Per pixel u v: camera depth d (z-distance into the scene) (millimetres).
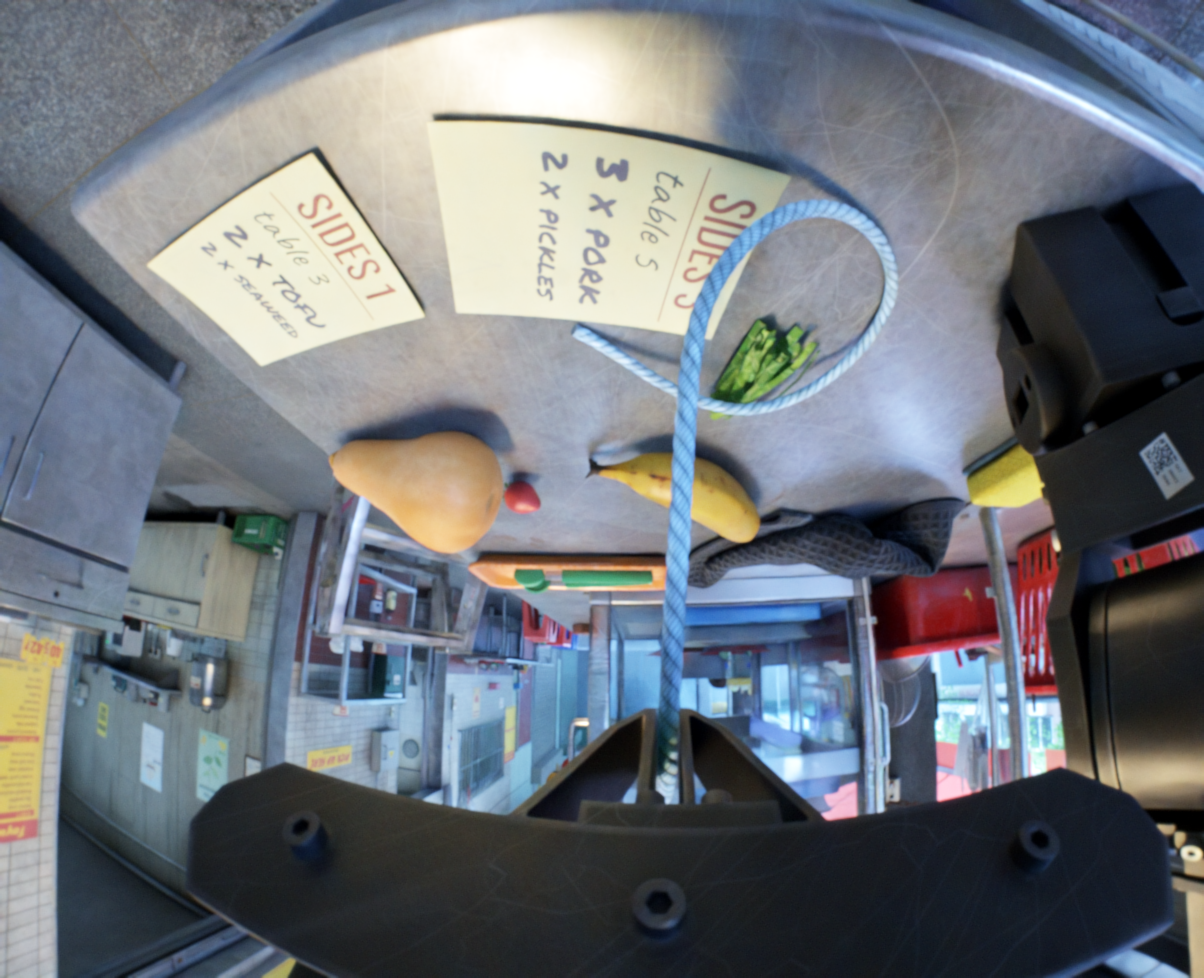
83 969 874
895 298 146
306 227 119
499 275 148
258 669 2506
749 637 657
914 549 373
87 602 726
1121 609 77
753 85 87
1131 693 65
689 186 116
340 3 159
